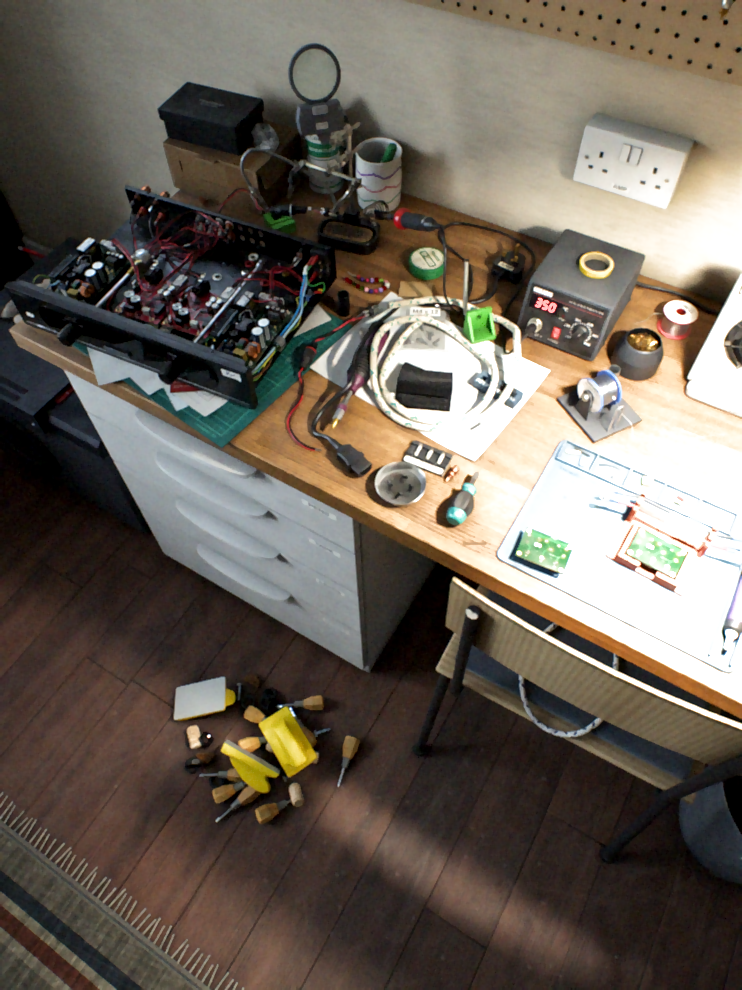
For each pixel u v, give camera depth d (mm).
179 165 1298
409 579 1523
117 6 1366
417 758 1481
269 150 1245
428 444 1004
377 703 1545
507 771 1463
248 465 1046
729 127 960
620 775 1454
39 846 1404
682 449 990
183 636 1638
